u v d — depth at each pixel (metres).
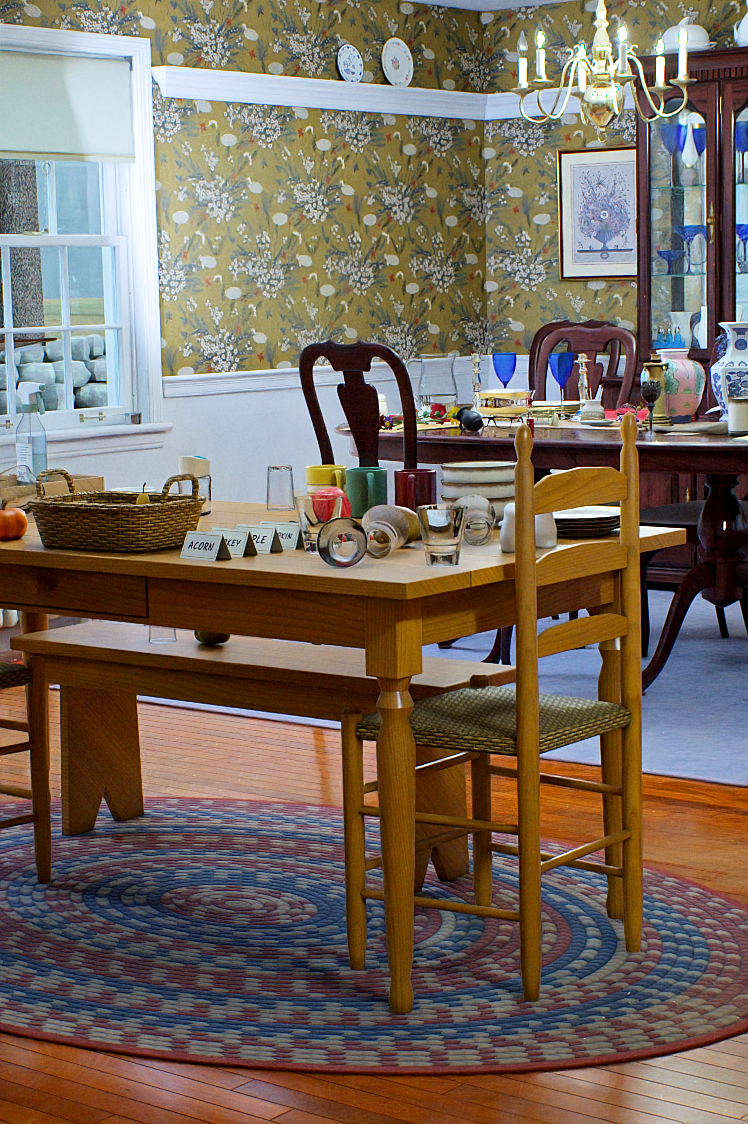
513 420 7.023
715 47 8.694
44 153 7.493
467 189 9.367
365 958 3.963
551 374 9.357
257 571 3.642
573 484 3.714
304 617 3.681
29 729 4.472
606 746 4.123
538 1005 3.685
